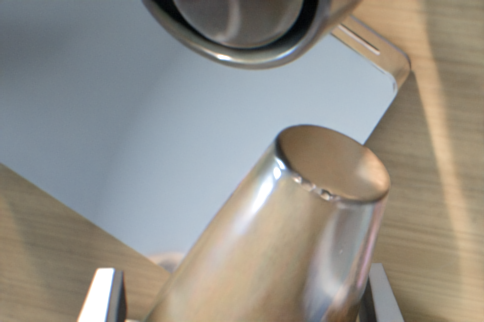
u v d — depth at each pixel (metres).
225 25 0.169
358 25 0.317
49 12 0.338
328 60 0.314
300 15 0.218
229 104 0.338
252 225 0.193
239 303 0.197
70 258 0.443
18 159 0.389
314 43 0.198
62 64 0.351
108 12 0.330
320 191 0.187
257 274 0.194
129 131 0.361
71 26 0.339
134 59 0.339
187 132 0.352
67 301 0.464
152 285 0.437
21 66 0.358
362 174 0.197
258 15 0.167
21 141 0.382
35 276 0.460
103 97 0.355
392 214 0.368
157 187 0.374
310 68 0.318
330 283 0.197
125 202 0.385
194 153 0.357
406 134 0.343
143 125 0.357
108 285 0.215
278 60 0.202
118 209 0.389
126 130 0.361
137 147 0.365
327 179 0.190
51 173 0.388
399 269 0.384
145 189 0.377
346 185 0.192
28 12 0.341
